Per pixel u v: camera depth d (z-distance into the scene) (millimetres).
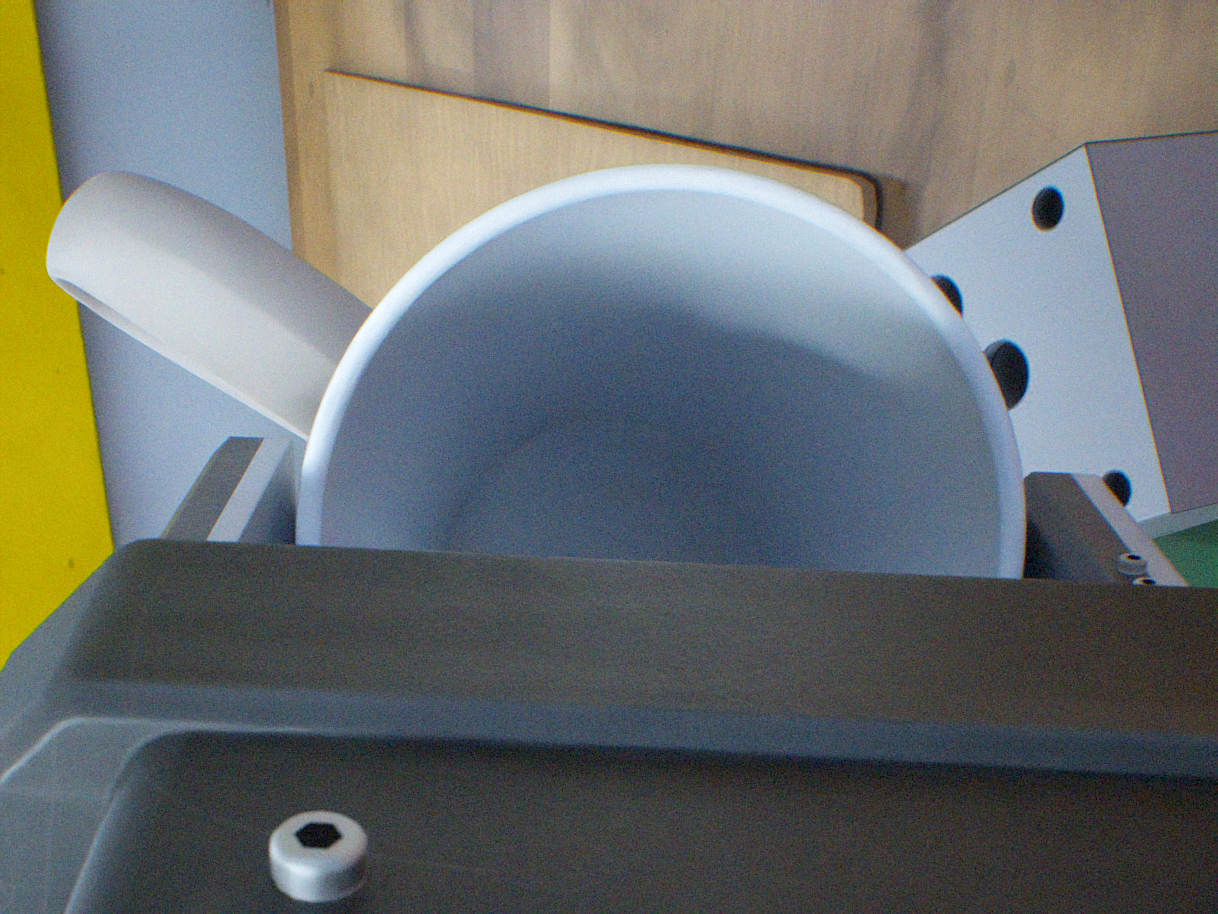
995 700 117
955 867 106
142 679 117
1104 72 339
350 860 102
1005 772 114
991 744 114
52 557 772
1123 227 264
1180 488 267
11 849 125
